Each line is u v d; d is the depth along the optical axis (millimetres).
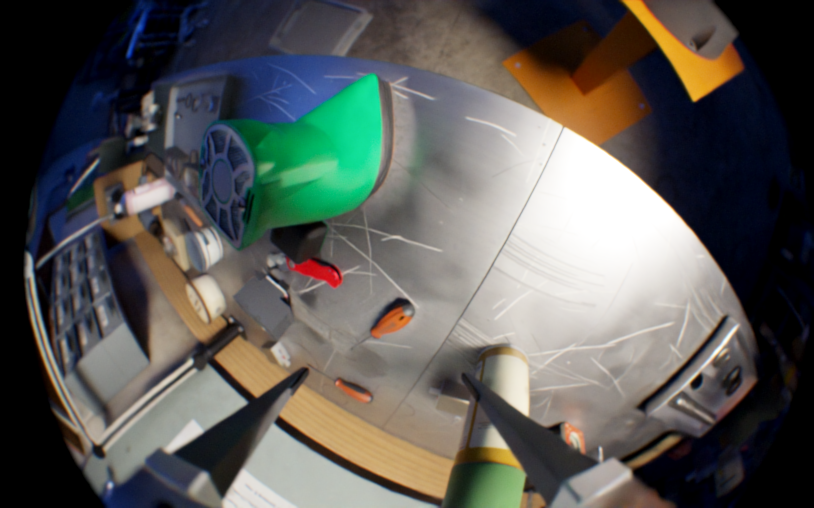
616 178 163
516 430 80
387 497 342
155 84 283
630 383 239
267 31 895
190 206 387
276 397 93
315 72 200
